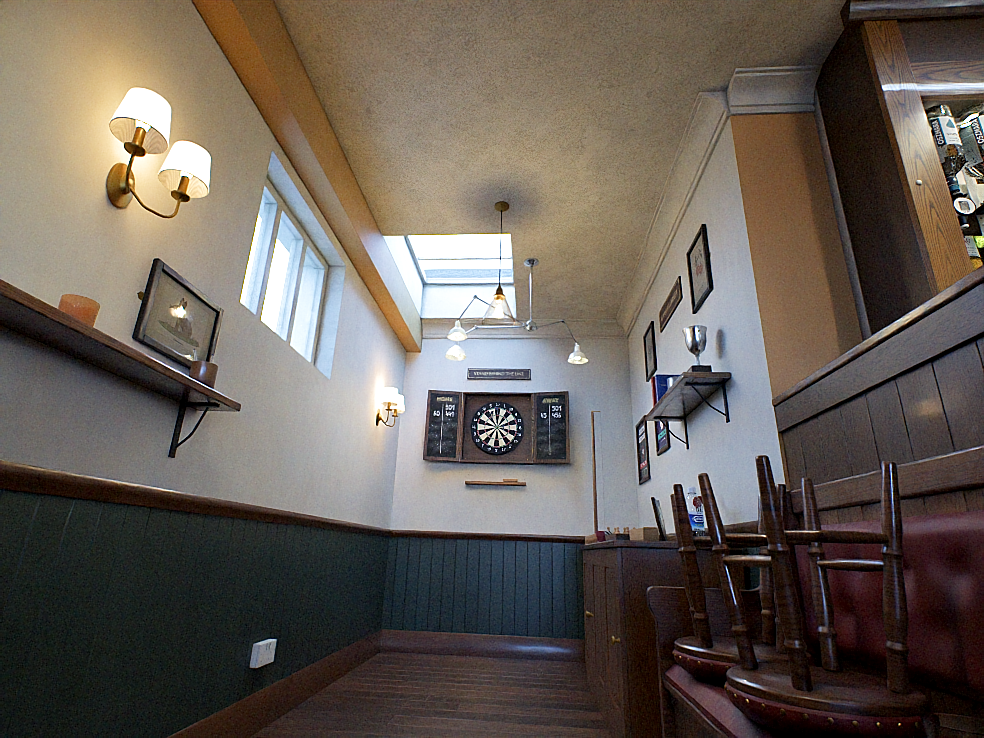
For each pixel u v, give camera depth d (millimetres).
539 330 4748
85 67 1341
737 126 2279
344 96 2449
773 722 881
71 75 1301
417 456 4484
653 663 1984
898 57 1862
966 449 972
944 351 1099
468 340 4804
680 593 1562
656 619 1545
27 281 1191
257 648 2168
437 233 3480
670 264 3267
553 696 2905
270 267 2523
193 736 1767
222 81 1934
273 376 2333
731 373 2262
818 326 1952
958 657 954
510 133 2628
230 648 2011
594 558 2859
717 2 1975
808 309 1977
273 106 2162
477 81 2345
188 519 1759
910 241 1686
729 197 2299
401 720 2400
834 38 2094
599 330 4702
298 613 2602
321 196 2708
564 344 4717
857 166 1963
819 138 2219
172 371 1452
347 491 3289
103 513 1408
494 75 2312
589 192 3033
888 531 950
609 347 4673
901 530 946
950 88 1806
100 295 1393
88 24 1350
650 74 2279
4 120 1137
